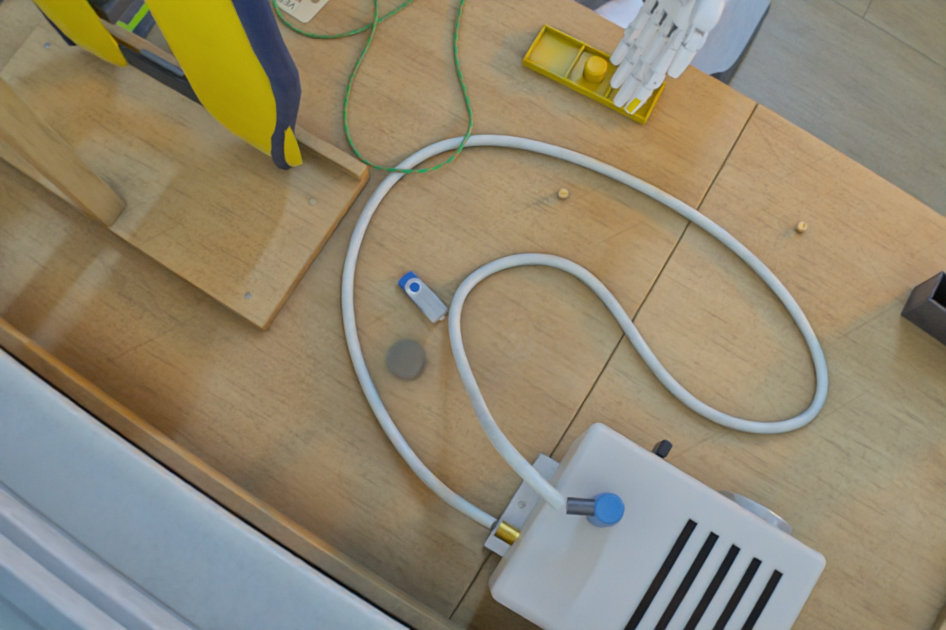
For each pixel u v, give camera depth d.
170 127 0.928
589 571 0.706
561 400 0.886
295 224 0.905
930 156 1.888
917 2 1.974
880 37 1.951
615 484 0.721
